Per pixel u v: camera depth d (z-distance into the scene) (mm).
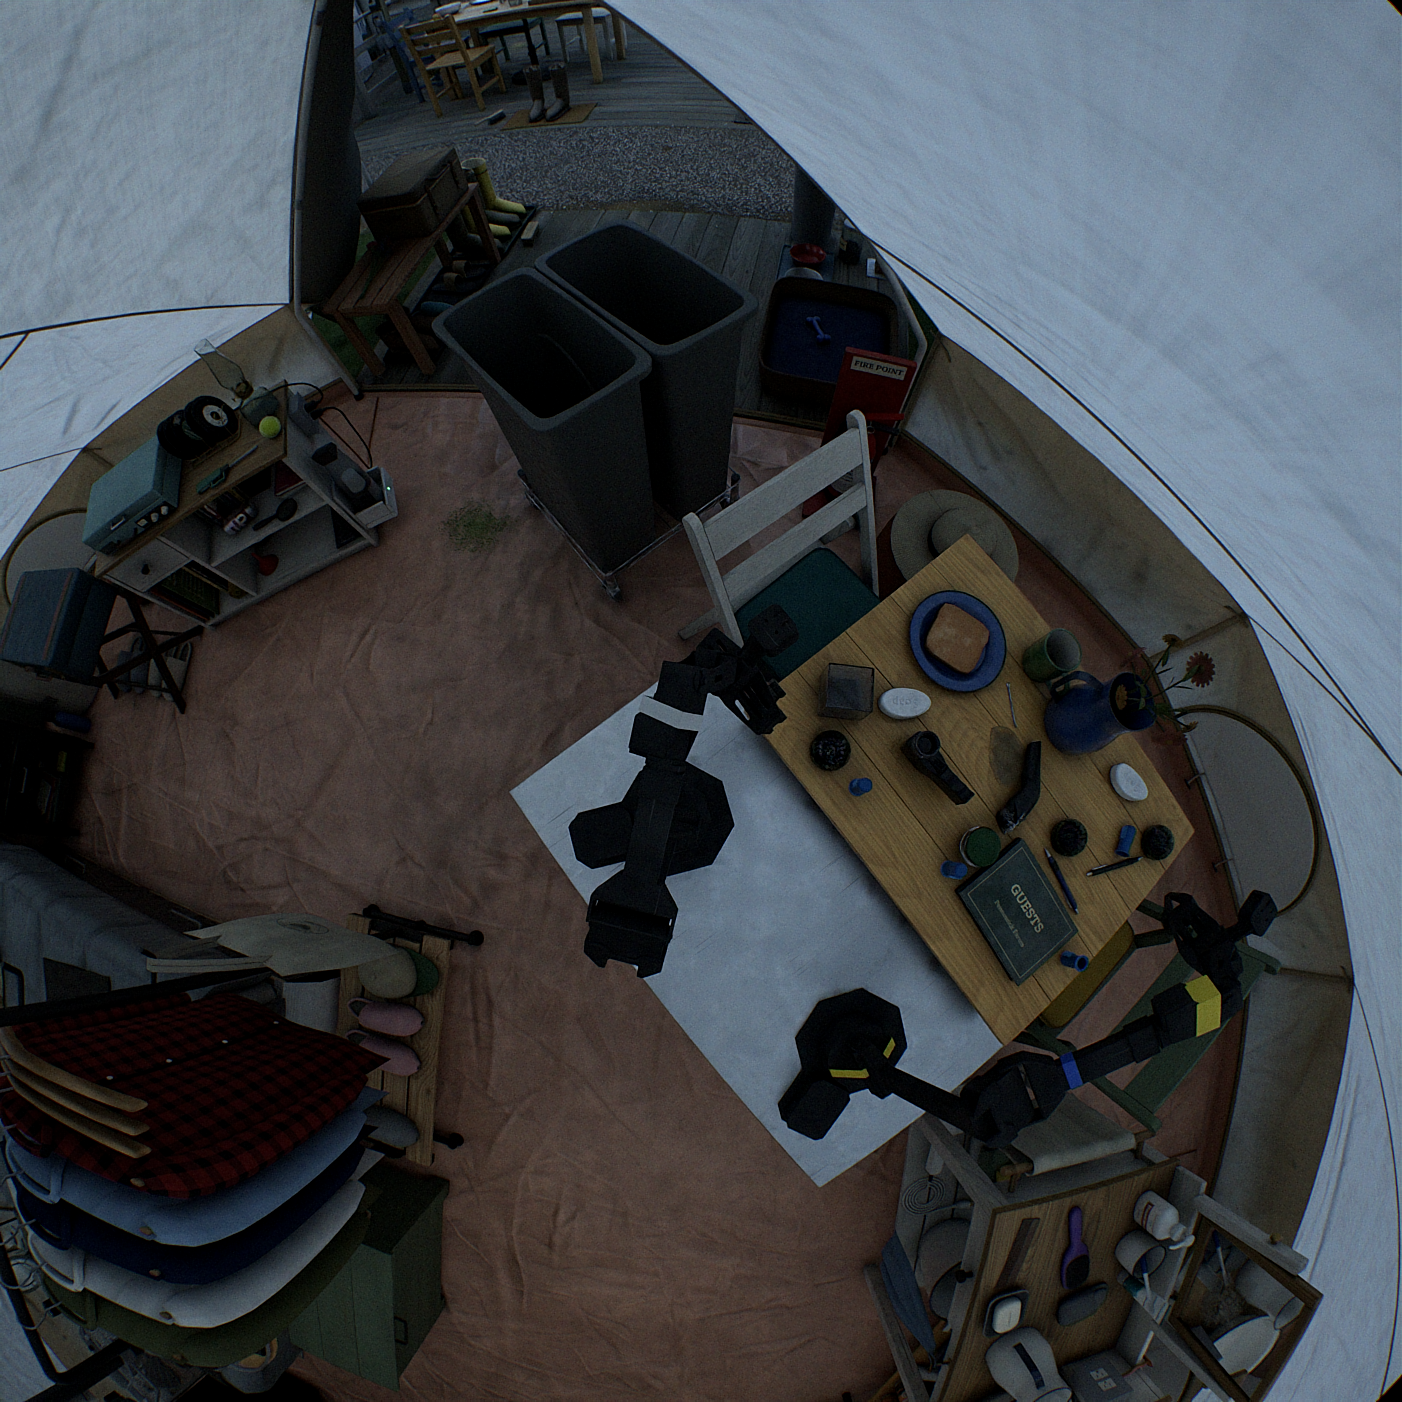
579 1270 1309
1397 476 56
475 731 1765
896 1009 930
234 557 1794
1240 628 1112
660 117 2678
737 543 997
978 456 1597
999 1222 674
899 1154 1341
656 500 1748
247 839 1742
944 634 986
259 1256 472
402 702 1810
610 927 631
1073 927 836
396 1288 996
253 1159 524
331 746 1796
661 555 1855
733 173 2424
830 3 68
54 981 1024
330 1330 901
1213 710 1287
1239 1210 858
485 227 2112
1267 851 1134
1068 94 53
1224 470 195
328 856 1706
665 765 623
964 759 949
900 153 151
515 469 1987
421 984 1401
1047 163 85
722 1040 954
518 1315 1261
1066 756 930
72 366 895
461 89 3031
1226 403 126
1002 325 392
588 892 1041
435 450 2051
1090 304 163
